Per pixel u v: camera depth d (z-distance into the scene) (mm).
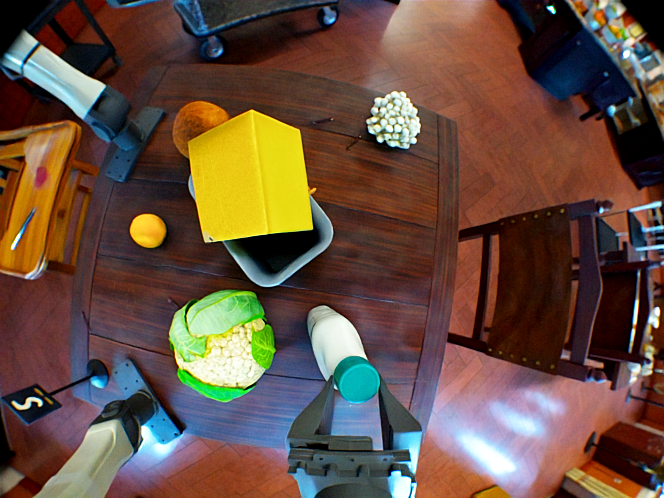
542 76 1621
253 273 277
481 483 1357
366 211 449
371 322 443
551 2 1038
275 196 211
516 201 1468
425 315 464
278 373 408
